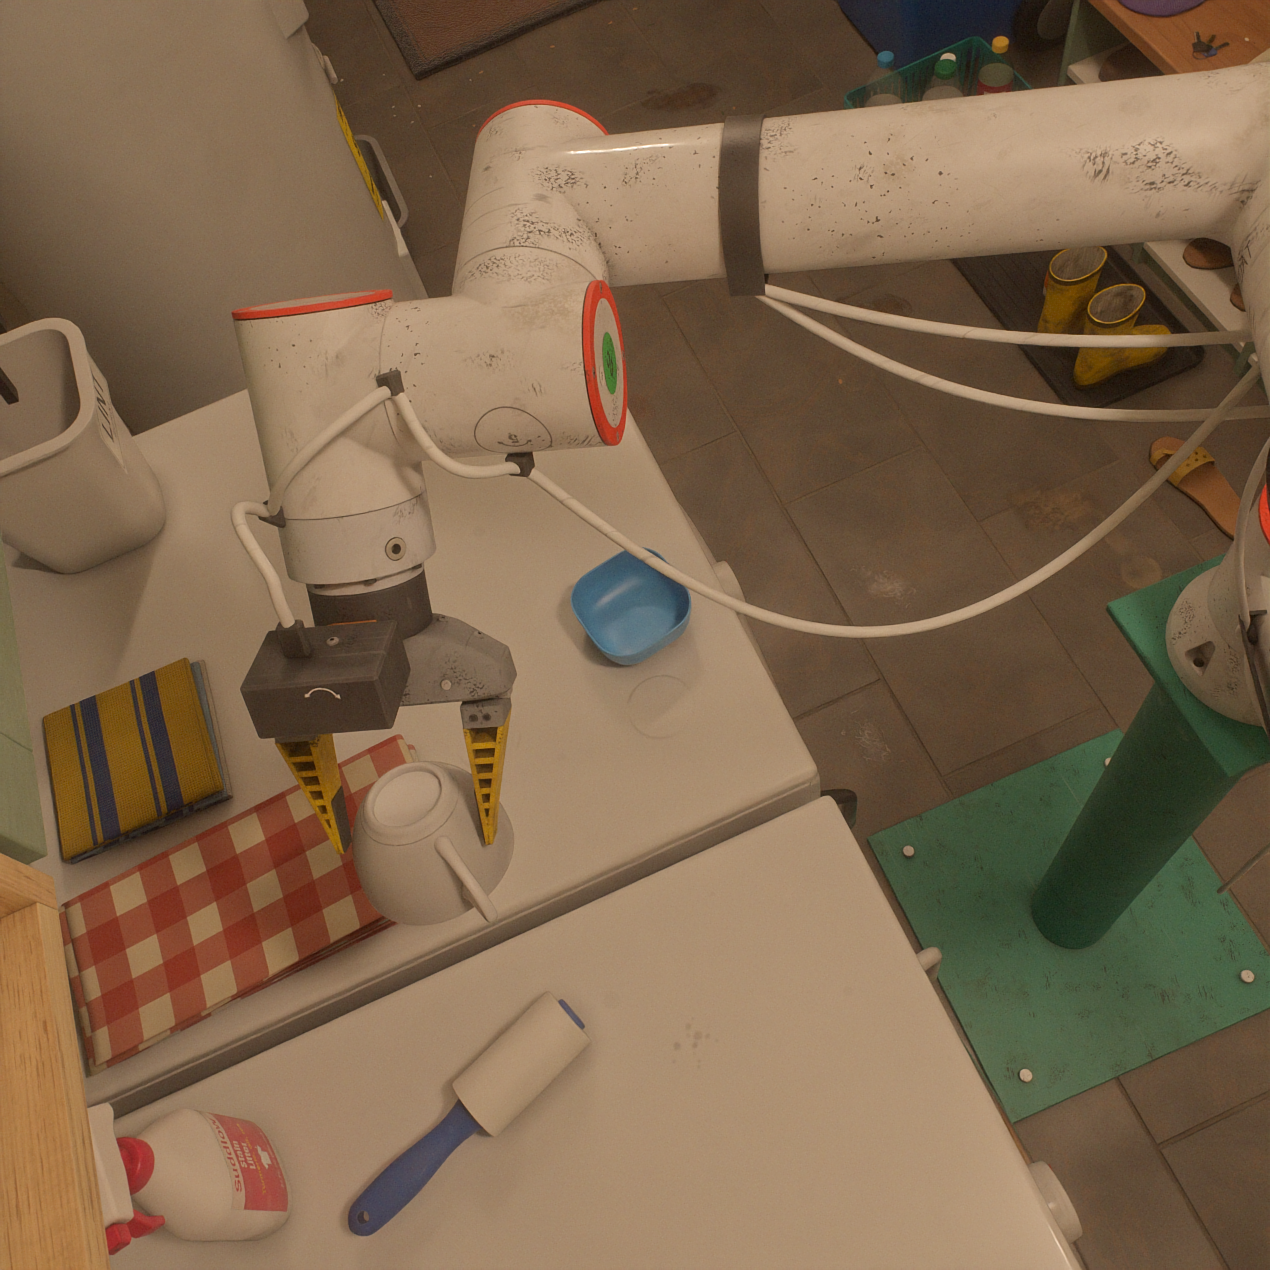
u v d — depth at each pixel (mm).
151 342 1648
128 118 1370
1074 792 1953
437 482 1247
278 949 993
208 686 1164
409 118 3043
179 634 1206
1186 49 2086
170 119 1401
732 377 2486
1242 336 590
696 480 2377
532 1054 909
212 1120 876
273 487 568
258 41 1462
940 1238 854
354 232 1748
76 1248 514
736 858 1008
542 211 584
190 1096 984
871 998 938
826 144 572
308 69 1593
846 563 2236
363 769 1059
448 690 632
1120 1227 1668
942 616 664
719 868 1006
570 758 1075
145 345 1654
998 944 1859
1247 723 997
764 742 1053
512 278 564
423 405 560
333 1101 964
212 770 1100
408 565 609
